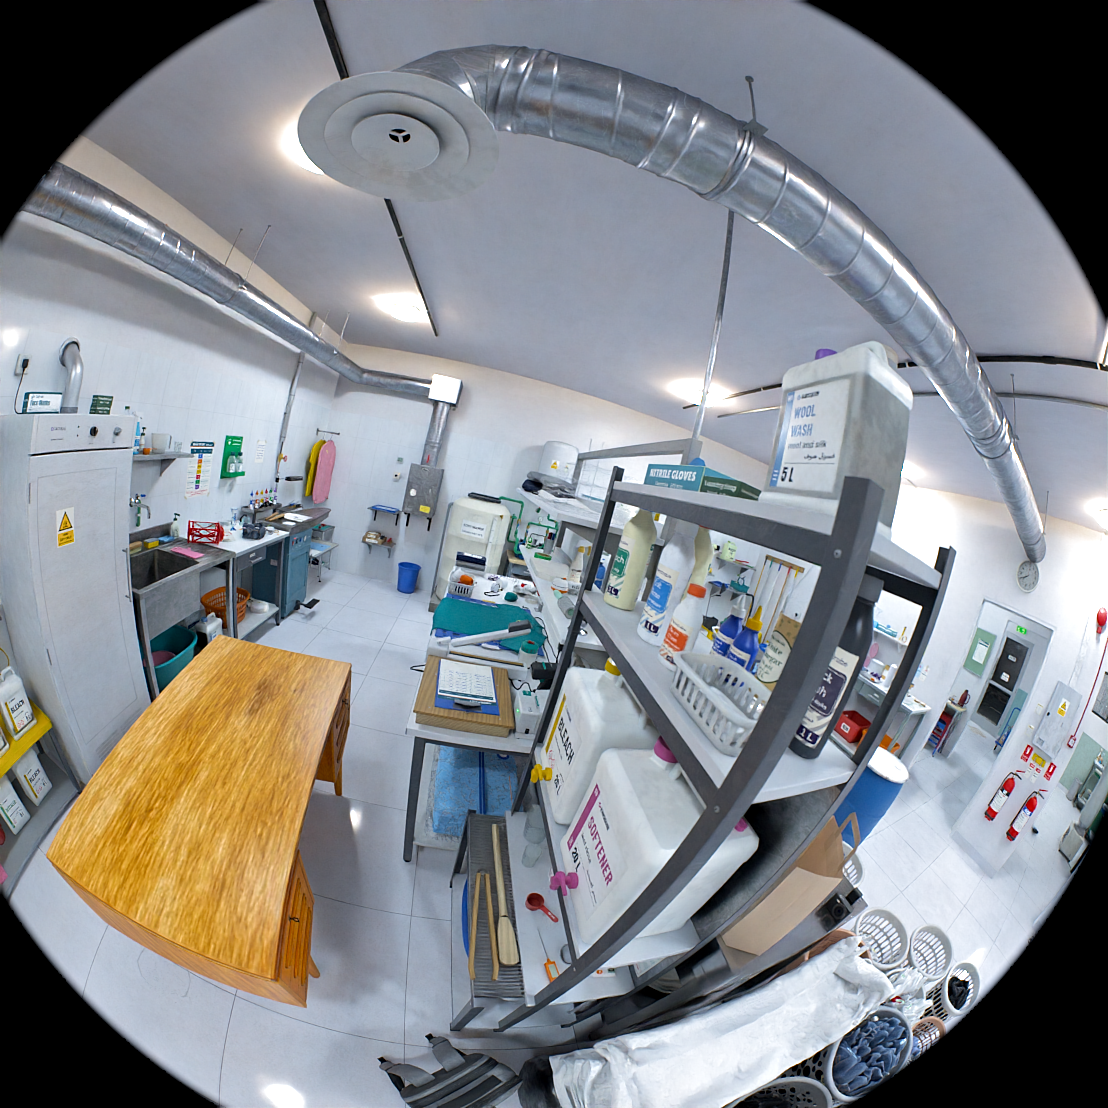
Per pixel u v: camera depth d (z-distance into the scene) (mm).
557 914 812
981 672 2511
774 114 365
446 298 2488
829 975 383
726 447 5025
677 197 956
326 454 4118
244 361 2232
